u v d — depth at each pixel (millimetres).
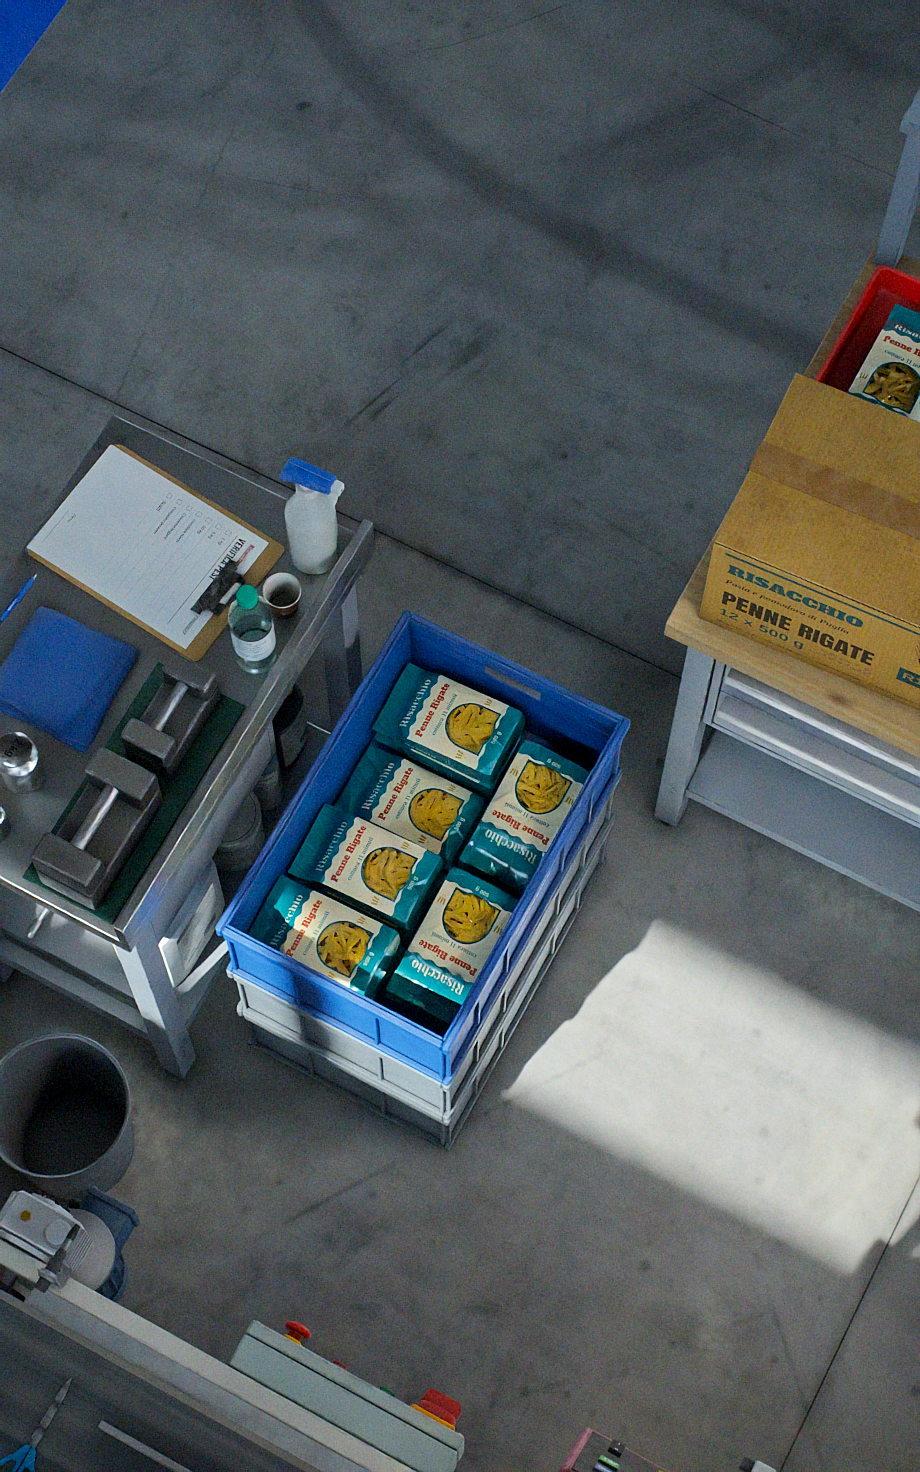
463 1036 3999
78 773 3760
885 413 3692
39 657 3807
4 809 3739
